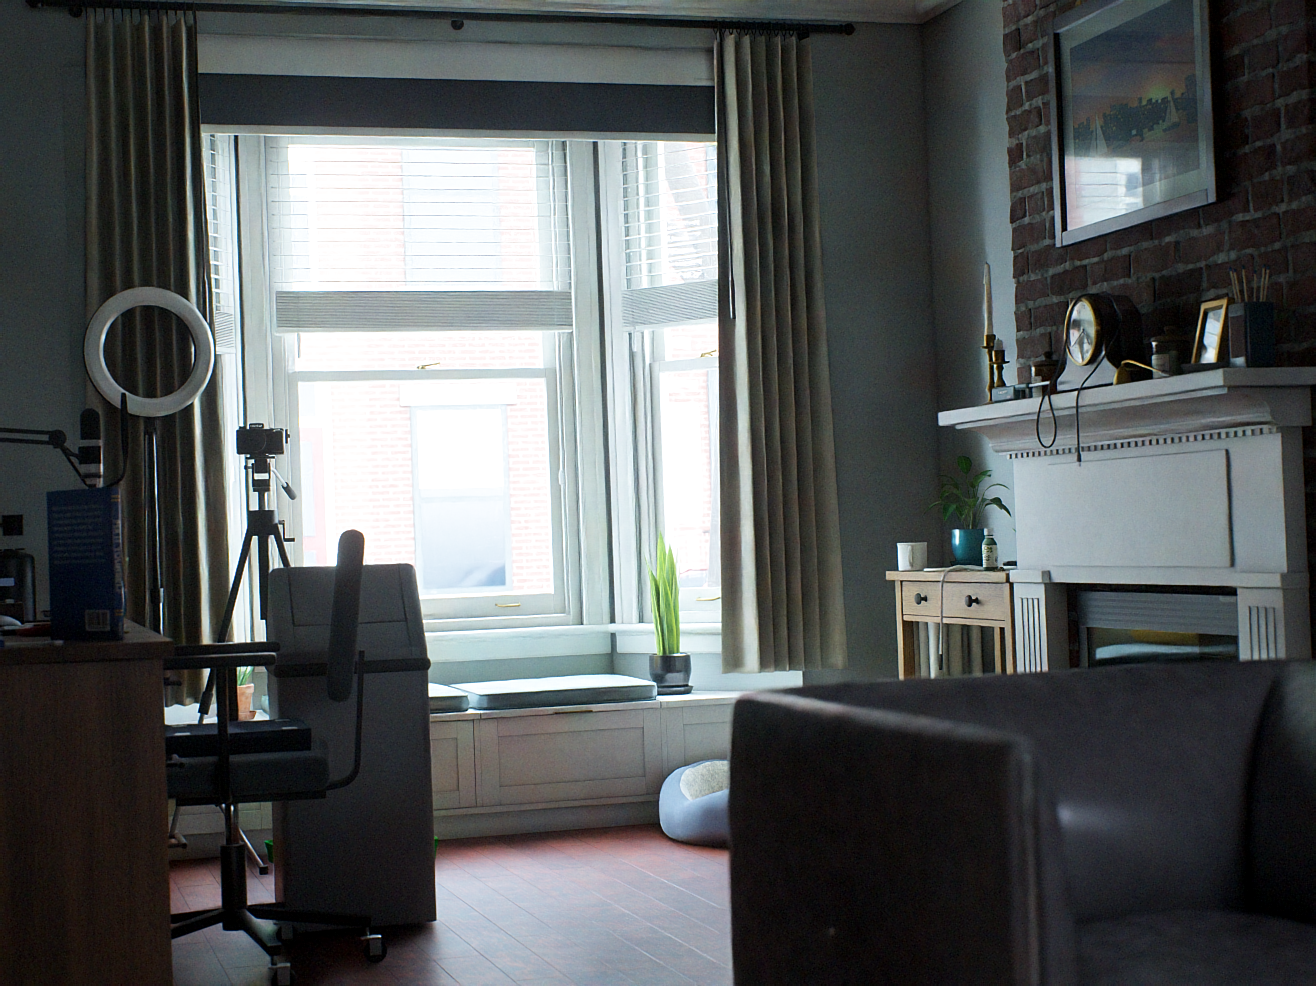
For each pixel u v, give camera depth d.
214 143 6.935
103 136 6.305
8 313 6.252
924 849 1.839
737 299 6.755
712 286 7.041
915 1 7.050
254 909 4.649
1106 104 5.158
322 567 5.209
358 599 4.513
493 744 6.625
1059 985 1.709
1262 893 2.296
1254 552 4.541
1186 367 4.496
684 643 7.169
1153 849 2.280
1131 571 5.035
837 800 2.026
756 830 2.245
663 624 7.013
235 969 4.678
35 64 6.295
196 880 5.962
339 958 4.759
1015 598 5.584
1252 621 4.534
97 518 3.946
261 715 6.773
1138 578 5.005
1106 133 5.162
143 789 3.827
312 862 5.016
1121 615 5.193
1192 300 4.849
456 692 6.660
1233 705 2.419
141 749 3.828
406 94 6.657
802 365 6.808
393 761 5.067
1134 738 2.335
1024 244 5.623
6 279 6.253
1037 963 1.699
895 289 7.052
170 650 3.833
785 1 6.931
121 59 6.298
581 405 7.356
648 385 7.306
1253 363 4.378
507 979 4.464
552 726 6.680
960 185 6.864
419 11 6.514
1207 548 4.704
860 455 6.999
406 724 5.077
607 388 7.346
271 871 6.077
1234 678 2.461
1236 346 4.411
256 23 6.483
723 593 6.766
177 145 6.341
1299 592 4.437
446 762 6.589
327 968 4.651
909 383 7.056
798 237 6.813
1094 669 2.447
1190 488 4.763
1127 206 5.078
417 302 7.146
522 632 7.225
